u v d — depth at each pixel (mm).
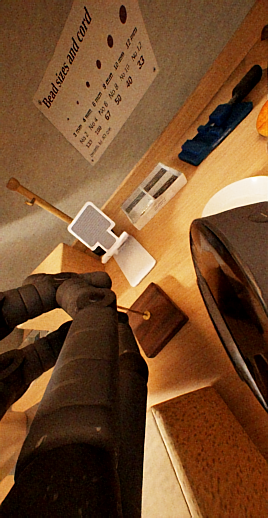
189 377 184
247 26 322
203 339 189
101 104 322
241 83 272
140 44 301
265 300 51
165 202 319
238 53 336
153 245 300
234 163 259
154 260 276
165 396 192
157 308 223
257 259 56
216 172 274
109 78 307
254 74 267
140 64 313
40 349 92
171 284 244
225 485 90
